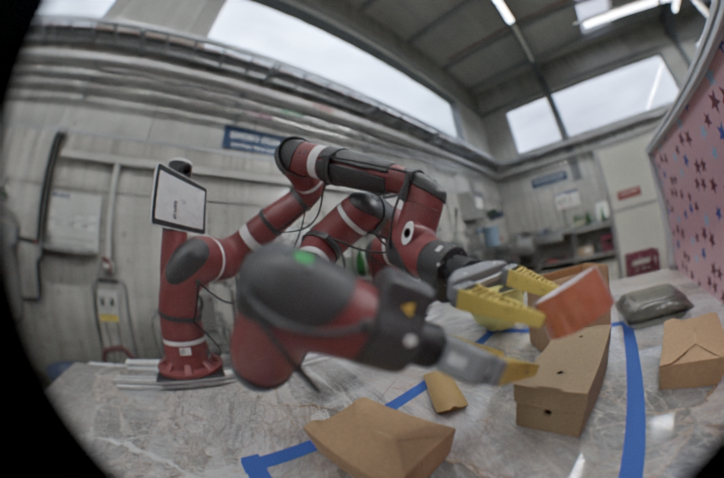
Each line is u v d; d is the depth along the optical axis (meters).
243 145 1.905
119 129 1.023
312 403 0.389
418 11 4.079
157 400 0.225
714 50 0.126
